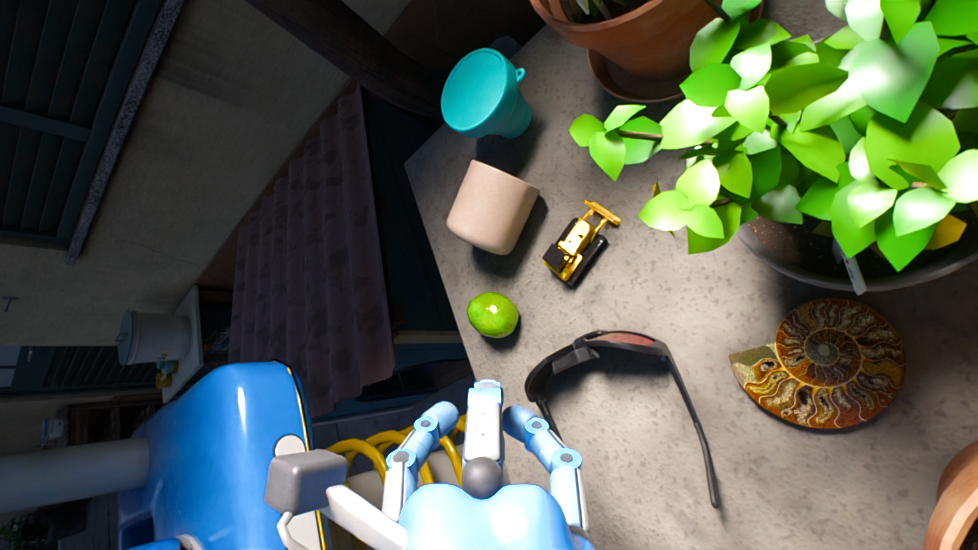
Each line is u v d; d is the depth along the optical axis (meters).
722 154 0.167
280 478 0.150
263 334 1.209
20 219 1.420
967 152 0.100
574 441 0.415
